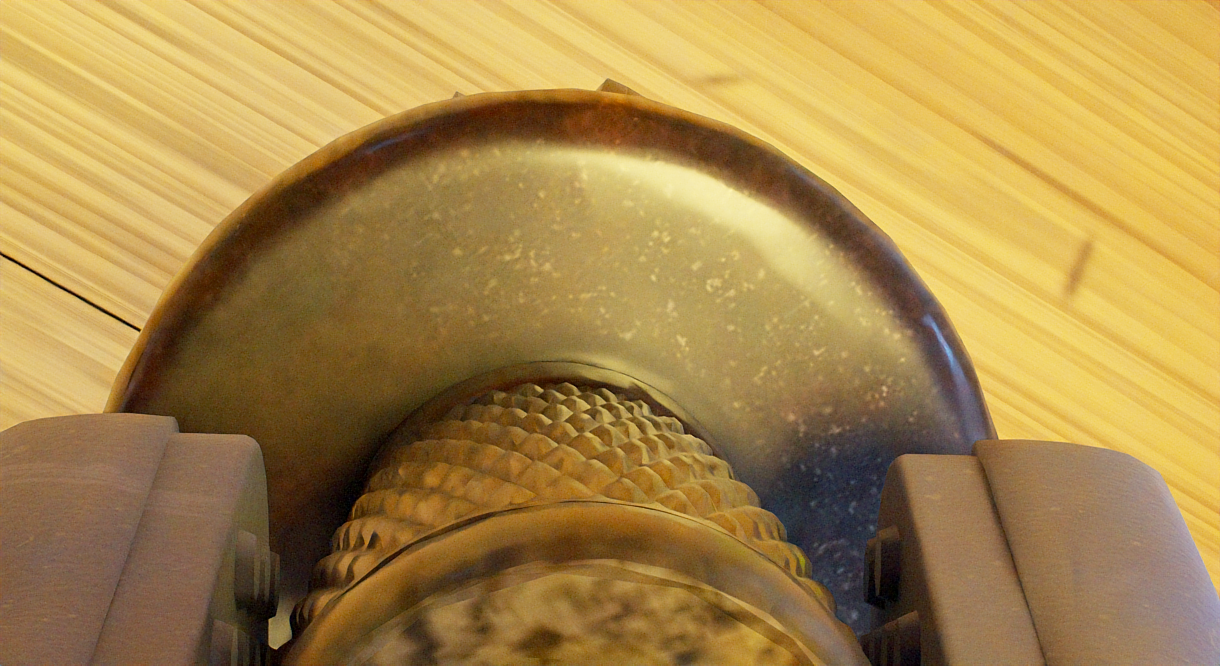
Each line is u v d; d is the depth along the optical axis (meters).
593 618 0.108
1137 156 0.464
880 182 0.455
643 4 0.445
